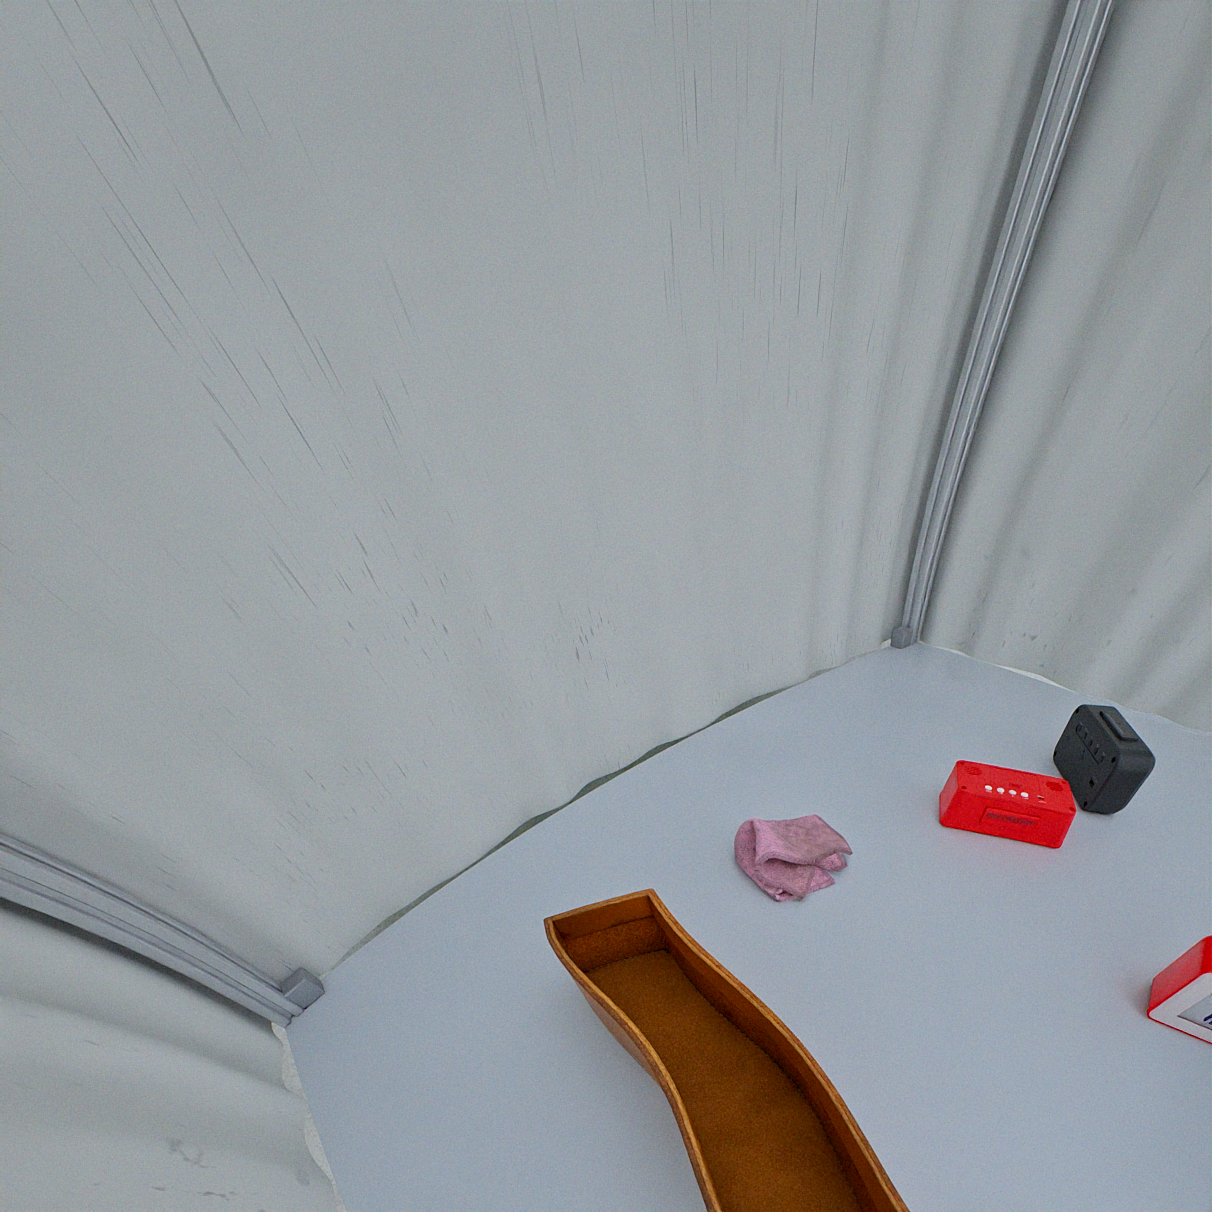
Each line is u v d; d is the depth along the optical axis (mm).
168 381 199
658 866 424
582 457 285
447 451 246
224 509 215
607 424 284
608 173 244
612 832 457
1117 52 365
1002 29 341
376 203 214
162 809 258
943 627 609
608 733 472
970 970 338
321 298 210
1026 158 378
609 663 412
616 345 268
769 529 406
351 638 266
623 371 274
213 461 209
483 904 429
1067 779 435
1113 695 523
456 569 279
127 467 202
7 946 219
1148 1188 253
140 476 204
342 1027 380
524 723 398
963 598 564
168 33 188
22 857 224
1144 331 382
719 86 263
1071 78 362
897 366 391
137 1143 190
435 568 274
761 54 271
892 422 416
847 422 387
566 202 242
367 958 417
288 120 198
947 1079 301
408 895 440
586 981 268
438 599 288
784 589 468
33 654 212
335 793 327
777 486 380
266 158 198
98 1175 172
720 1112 291
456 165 220
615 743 486
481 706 367
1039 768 456
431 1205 297
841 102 294
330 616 253
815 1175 267
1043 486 444
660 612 402
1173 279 370
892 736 501
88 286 189
